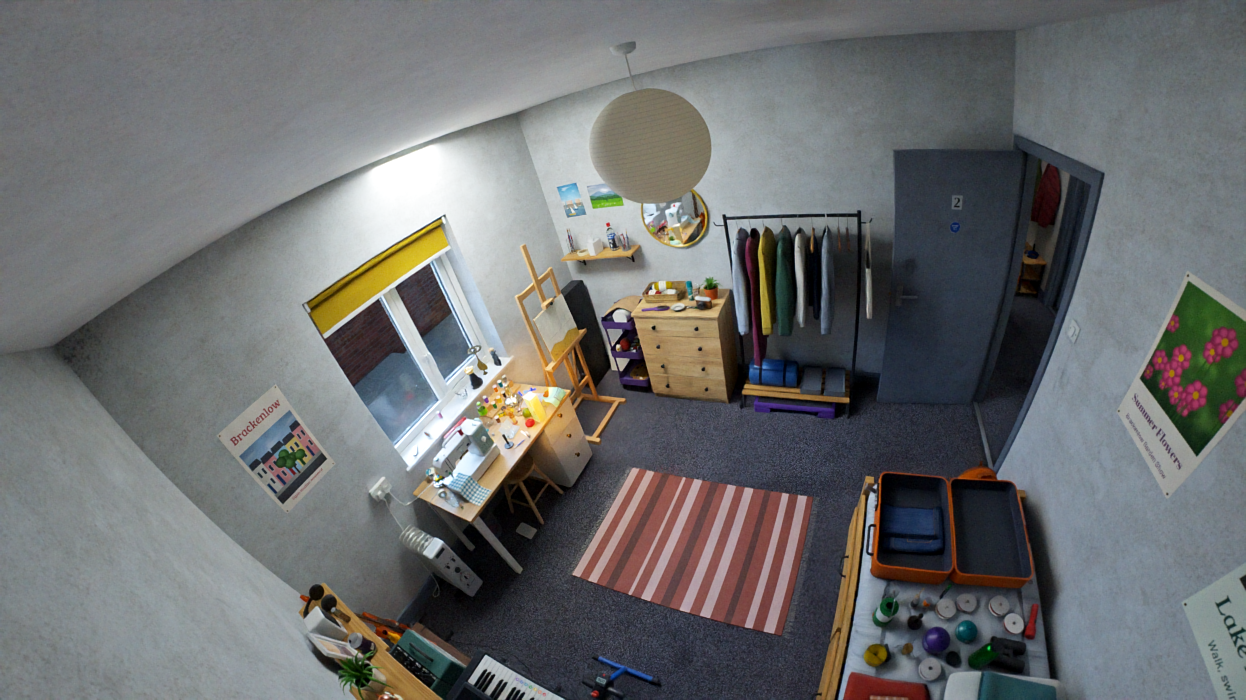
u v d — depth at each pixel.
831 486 2.538
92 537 0.451
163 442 1.277
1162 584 0.544
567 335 3.409
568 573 2.607
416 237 2.535
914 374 2.668
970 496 1.551
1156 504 0.634
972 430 2.392
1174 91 0.504
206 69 0.225
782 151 2.459
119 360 1.108
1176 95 0.502
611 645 2.107
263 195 1.103
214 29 0.182
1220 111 0.388
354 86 0.523
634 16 0.701
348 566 2.131
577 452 3.230
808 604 1.954
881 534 1.627
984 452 2.209
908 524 1.598
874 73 1.850
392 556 2.422
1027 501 1.458
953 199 1.876
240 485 1.603
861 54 1.818
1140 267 0.761
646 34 0.959
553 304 3.274
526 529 2.941
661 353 3.498
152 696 0.300
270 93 0.362
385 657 1.082
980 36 1.391
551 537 2.894
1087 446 1.034
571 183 3.382
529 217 3.441
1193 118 0.468
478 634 2.335
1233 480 0.403
